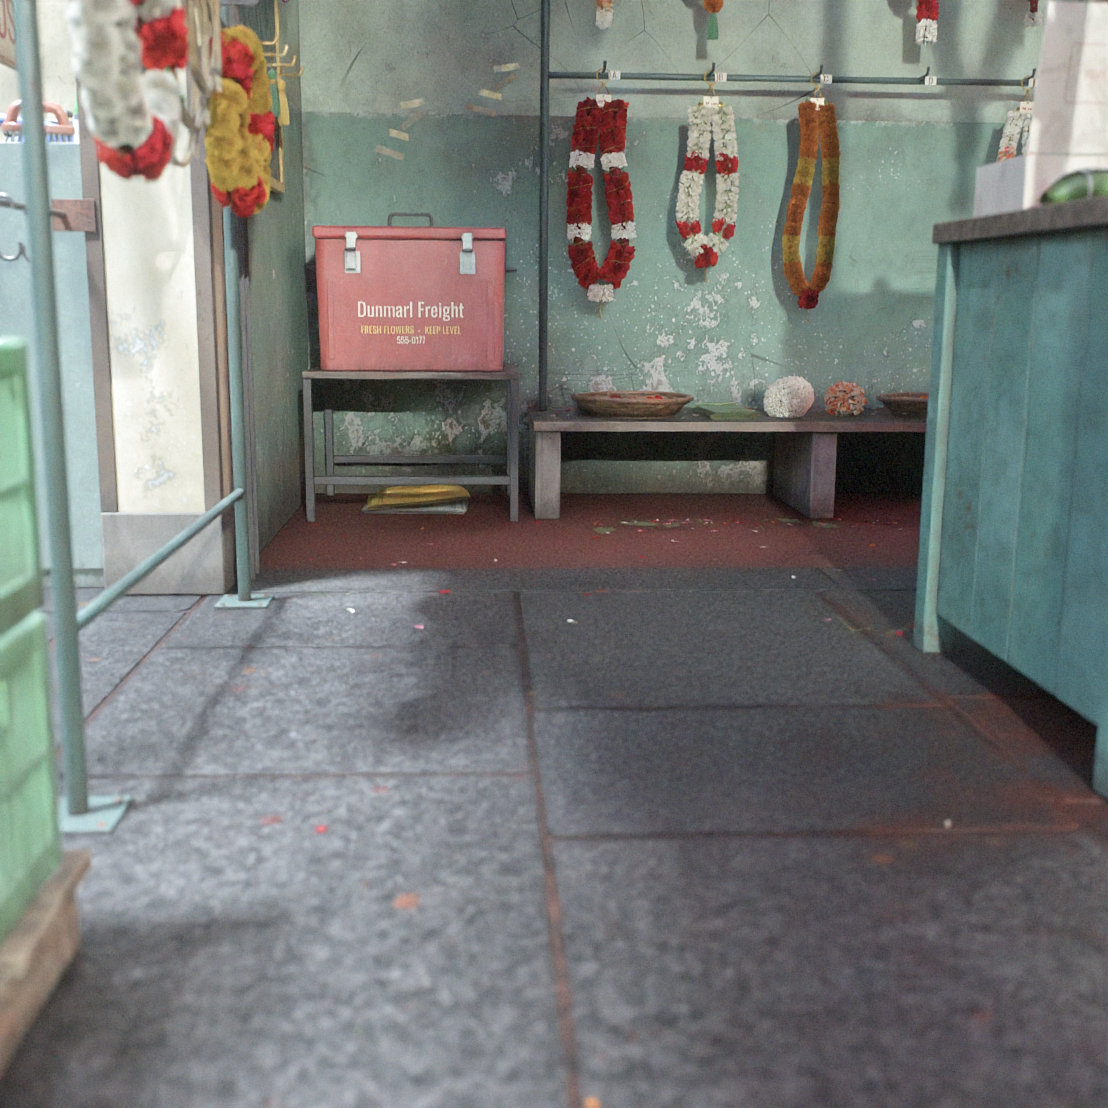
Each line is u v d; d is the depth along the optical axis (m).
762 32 3.813
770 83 3.841
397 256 3.403
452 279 3.423
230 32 2.100
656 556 3.061
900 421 3.583
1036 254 1.810
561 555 3.064
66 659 1.455
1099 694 1.629
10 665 1.014
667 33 3.799
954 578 2.127
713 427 3.524
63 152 2.516
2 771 1.012
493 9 3.761
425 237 3.384
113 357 2.526
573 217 3.663
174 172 2.467
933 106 3.879
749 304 3.961
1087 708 1.662
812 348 3.997
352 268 3.371
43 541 2.657
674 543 3.226
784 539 3.293
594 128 3.602
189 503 2.588
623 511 3.708
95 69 1.398
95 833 1.456
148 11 1.593
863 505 3.853
